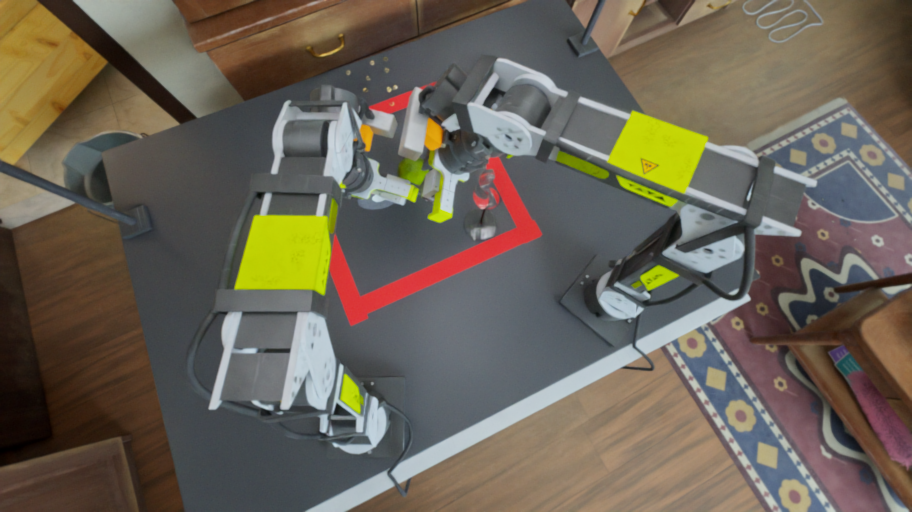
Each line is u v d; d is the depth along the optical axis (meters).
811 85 1.844
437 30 1.147
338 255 0.779
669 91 1.821
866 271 1.569
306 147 0.376
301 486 0.660
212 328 0.734
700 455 1.370
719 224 0.335
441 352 0.727
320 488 0.659
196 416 0.689
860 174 1.699
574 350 0.732
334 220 0.364
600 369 0.726
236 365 0.283
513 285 0.767
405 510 1.307
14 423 1.256
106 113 1.740
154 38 1.189
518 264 0.780
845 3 1.998
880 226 1.627
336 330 0.736
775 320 1.505
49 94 1.549
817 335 1.207
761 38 1.922
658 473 1.351
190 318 0.739
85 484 1.116
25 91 1.477
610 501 1.324
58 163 1.664
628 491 1.334
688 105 1.800
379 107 0.883
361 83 0.901
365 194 0.549
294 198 0.352
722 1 1.846
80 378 1.413
